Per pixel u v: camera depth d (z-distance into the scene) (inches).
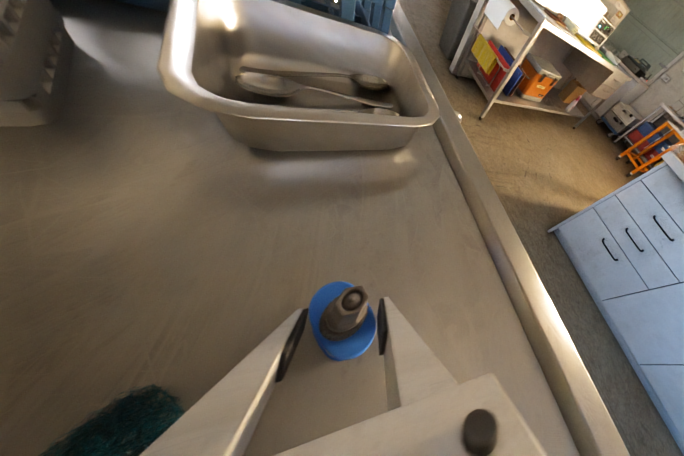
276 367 2.98
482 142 69.68
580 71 99.98
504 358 7.61
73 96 5.67
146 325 4.42
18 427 3.39
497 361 7.44
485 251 9.62
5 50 4.33
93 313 4.21
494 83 73.49
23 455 3.31
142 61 6.88
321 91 9.13
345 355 3.99
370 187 8.49
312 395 5.02
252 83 8.04
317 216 7.03
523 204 63.26
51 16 5.62
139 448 3.65
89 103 5.75
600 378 45.16
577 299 53.88
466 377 6.73
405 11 93.41
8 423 3.37
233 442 1.98
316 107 9.15
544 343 8.19
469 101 79.65
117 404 3.67
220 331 4.85
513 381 7.35
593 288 56.38
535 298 8.96
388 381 3.14
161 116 6.37
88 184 5.02
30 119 4.97
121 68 6.50
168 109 6.55
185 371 4.37
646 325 45.69
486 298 8.46
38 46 5.09
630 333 48.17
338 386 5.30
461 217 9.96
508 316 8.52
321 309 4.14
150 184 5.52
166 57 5.09
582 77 99.57
